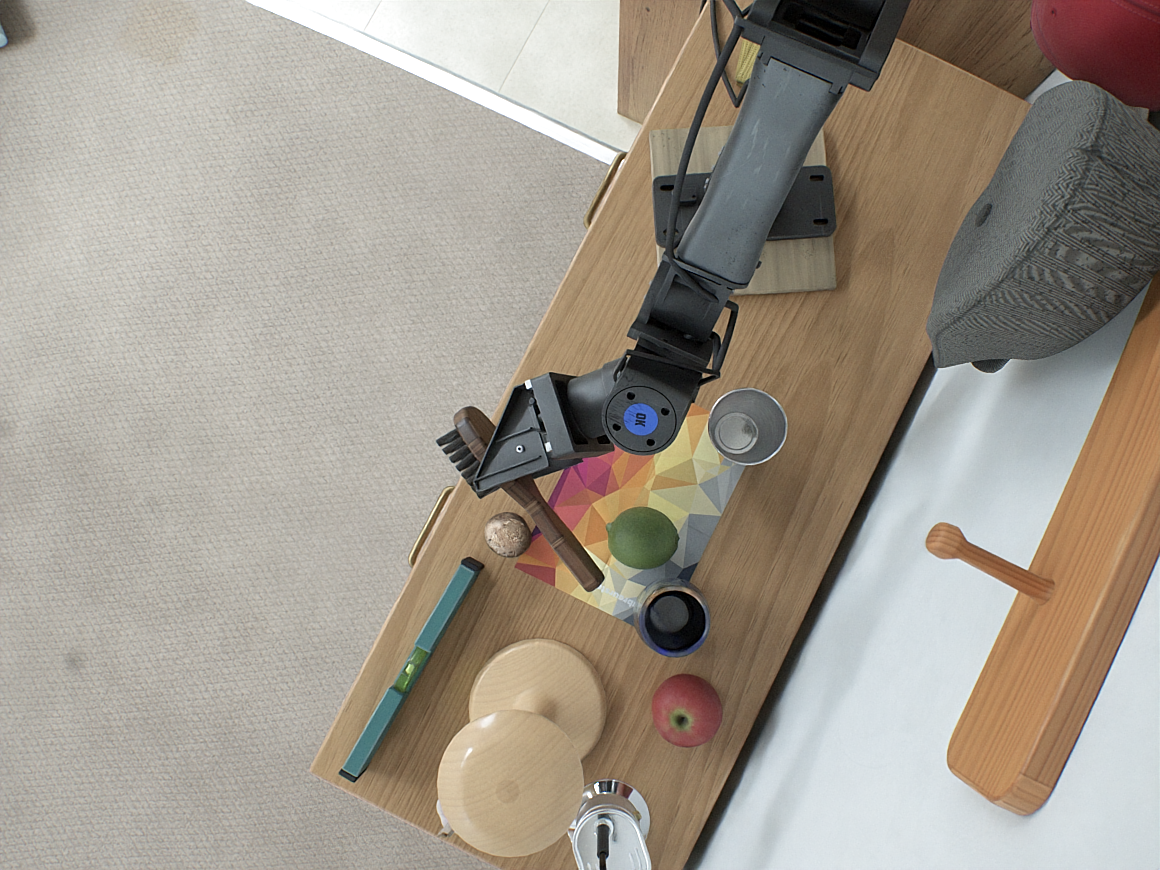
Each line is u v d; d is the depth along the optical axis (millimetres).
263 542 1711
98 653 1693
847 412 946
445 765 657
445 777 655
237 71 1793
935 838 498
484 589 931
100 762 1675
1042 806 416
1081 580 446
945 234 962
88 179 1775
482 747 649
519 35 1797
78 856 1659
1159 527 423
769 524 936
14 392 1737
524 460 774
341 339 1744
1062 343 541
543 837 649
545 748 651
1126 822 354
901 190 967
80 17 1806
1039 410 649
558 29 1798
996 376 773
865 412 946
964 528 680
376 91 1788
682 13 1338
